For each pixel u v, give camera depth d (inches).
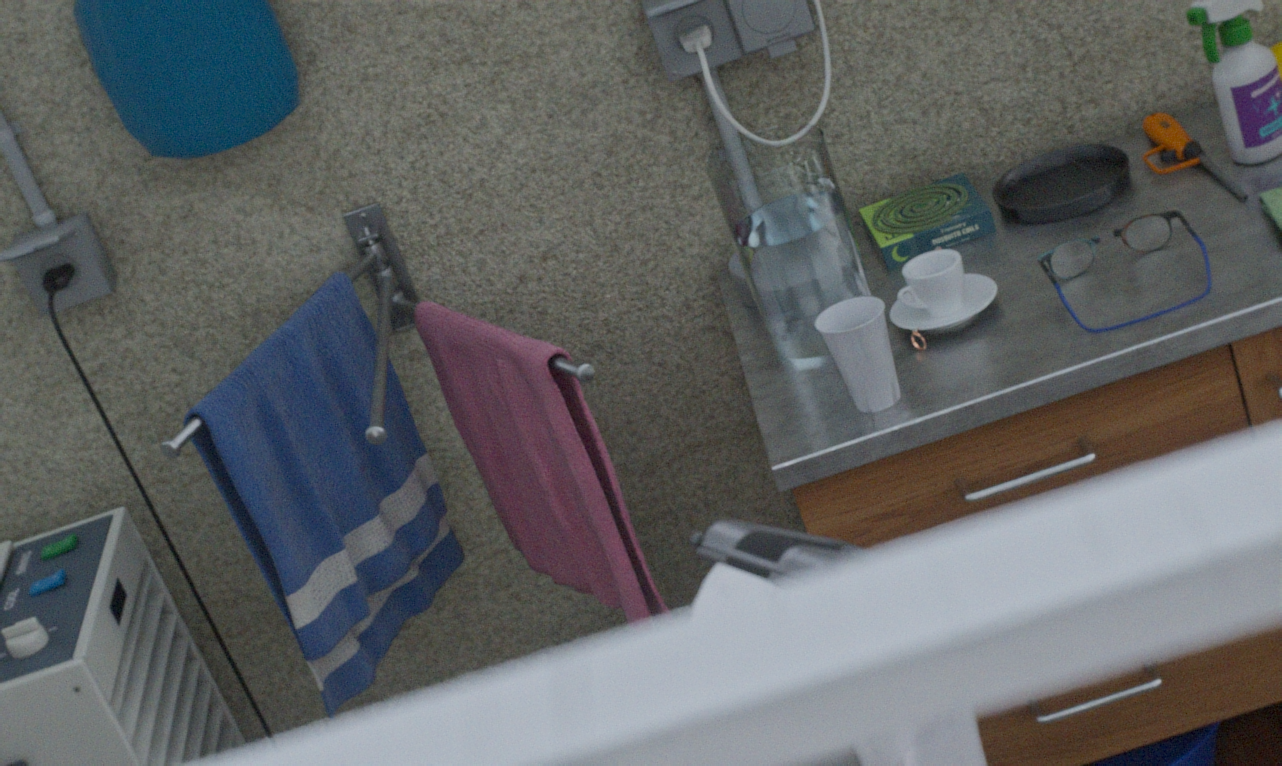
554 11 102.11
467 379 102.49
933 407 89.28
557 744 15.80
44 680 94.25
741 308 103.26
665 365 109.78
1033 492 91.49
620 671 16.36
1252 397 90.48
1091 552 15.73
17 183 103.49
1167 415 90.52
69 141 102.86
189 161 103.69
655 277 107.84
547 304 107.98
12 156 102.11
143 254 105.37
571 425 95.62
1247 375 90.05
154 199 104.31
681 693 15.85
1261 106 97.71
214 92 98.95
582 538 101.17
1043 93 105.53
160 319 106.77
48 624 97.95
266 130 100.30
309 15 101.32
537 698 16.40
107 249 105.14
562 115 104.16
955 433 89.24
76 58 101.31
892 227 102.57
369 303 107.26
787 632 16.10
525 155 104.82
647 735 15.58
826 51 101.38
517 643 115.58
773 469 89.28
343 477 100.96
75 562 102.60
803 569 44.43
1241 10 96.86
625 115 104.40
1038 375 88.79
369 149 104.12
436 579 107.90
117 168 103.56
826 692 15.47
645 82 103.82
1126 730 96.64
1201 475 16.13
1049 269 96.57
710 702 15.64
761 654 15.96
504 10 101.92
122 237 104.95
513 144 104.56
